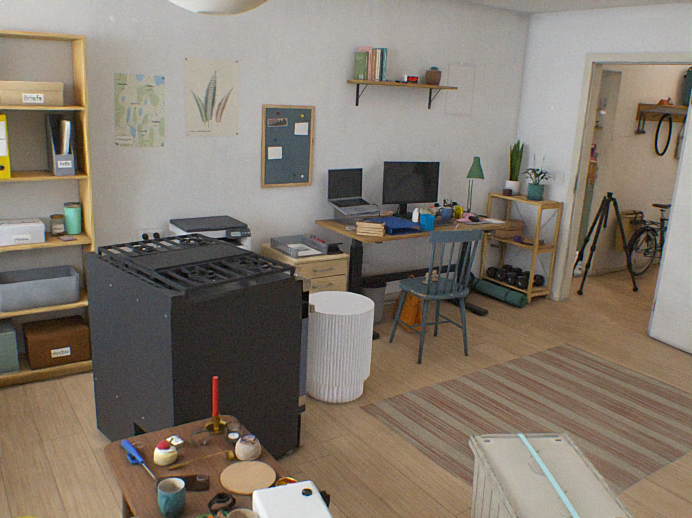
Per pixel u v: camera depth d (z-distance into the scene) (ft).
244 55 12.991
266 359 8.711
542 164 16.975
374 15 14.499
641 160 20.442
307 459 9.417
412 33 15.228
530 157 17.866
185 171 12.913
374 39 14.665
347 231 13.817
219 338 8.037
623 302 17.783
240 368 8.406
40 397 10.775
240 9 5.026
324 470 9.162
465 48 16.288
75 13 11.015
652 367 13.369
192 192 13.112
